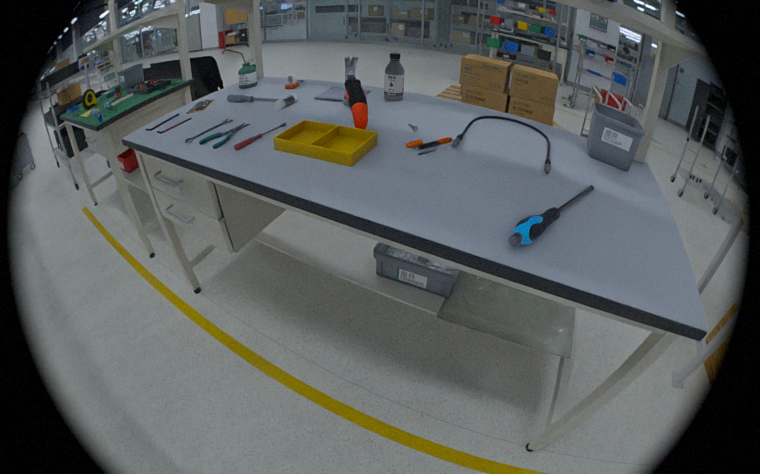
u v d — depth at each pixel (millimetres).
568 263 447
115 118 1050
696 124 3890
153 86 1266
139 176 1818
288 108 943
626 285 405
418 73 4586
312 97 1027
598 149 730
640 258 450
